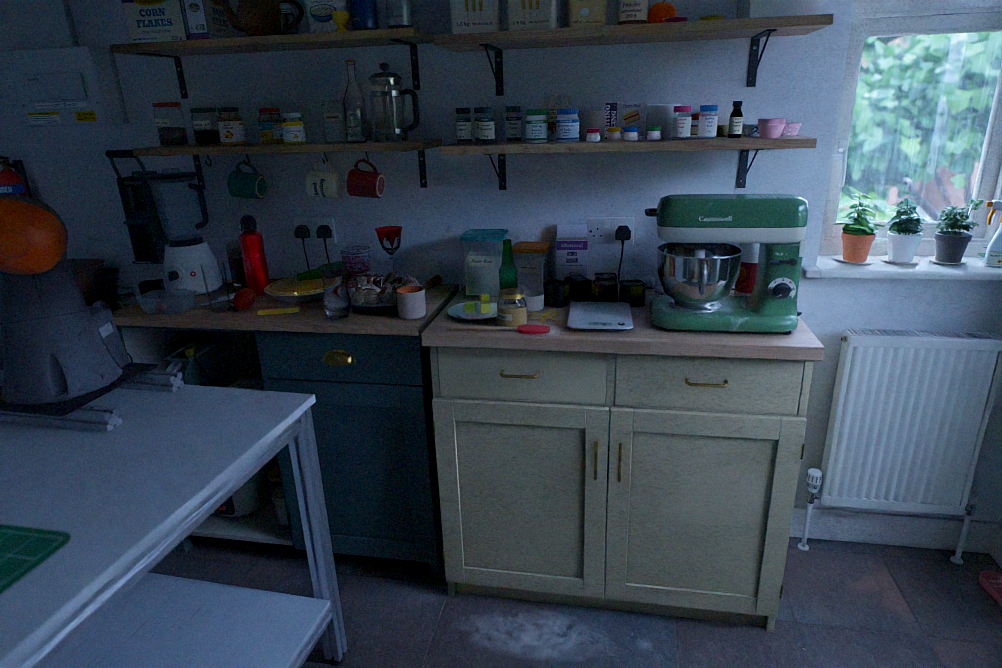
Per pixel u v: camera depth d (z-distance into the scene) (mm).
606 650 1769
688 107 1647
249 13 1760
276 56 1966
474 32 1683
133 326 1912
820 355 1483
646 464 1684
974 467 1925
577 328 1627
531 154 1929
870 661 1708
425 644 1808
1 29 2098
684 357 1573
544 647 1785
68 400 1411
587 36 1573
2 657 795
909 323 1900
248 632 1567
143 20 1865
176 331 2165
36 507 1102
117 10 2006
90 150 2193
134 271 2331
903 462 1960
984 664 1689
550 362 1643
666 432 1633
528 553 1856
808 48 1702
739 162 1826
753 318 1557
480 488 1807
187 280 2029
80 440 1329
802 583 1990
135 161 2176
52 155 2226
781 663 1711
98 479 1182
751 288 1736
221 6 1873
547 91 1859
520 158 1939
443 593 1996
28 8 2056
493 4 1654
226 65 2004
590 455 1696
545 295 1832
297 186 2101
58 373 1413
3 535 1026
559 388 1664
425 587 2024
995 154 1864
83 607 917
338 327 1748
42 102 2048
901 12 1761
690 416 1606
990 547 2083
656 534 1754
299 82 1981
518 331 1631
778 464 1607
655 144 1631
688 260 1536
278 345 1820
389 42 1809
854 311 1917
